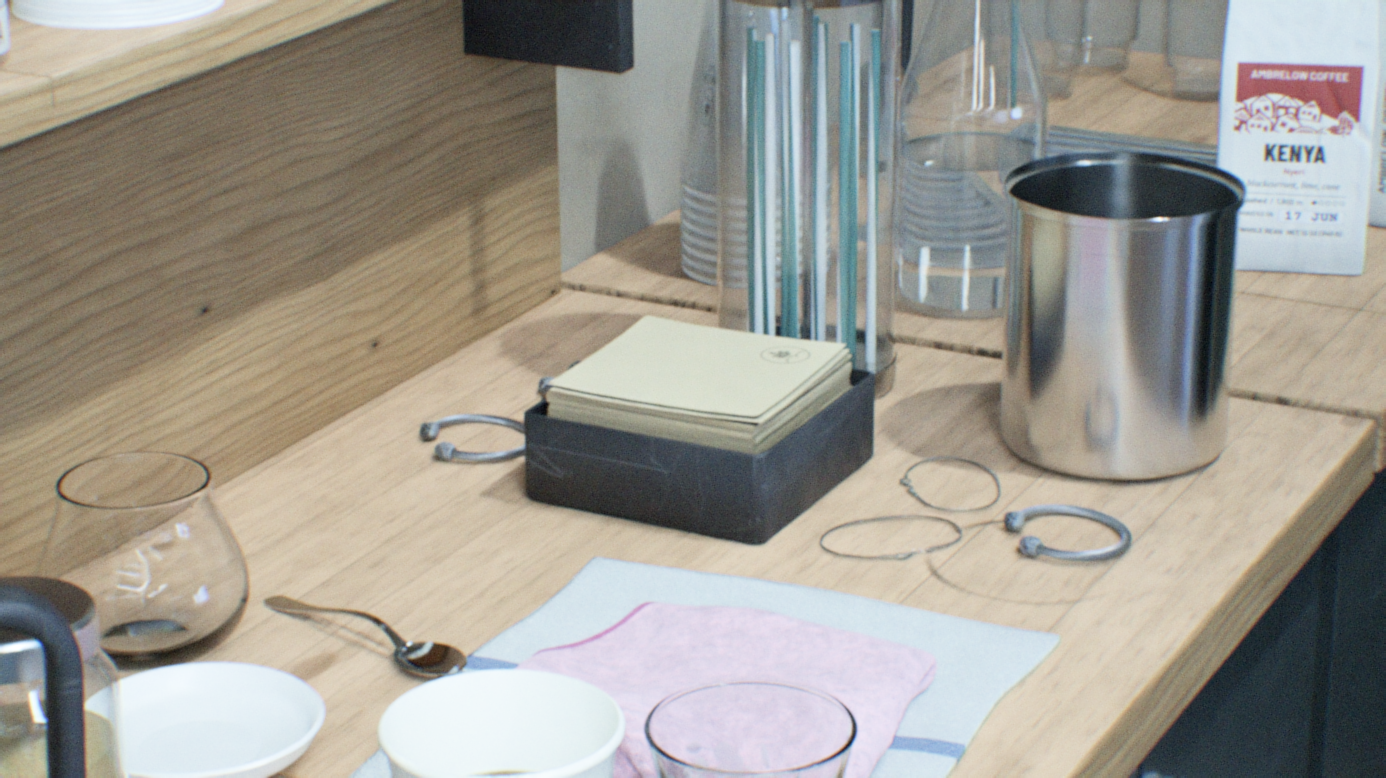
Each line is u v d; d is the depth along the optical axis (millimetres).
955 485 1606
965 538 1538
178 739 1320
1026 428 1619
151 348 1538
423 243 1757
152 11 1324
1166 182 1661
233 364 1605
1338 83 1894
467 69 1771
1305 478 1611
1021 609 1456
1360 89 1893
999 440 1668
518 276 1863
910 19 2166
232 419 1612
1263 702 1651
